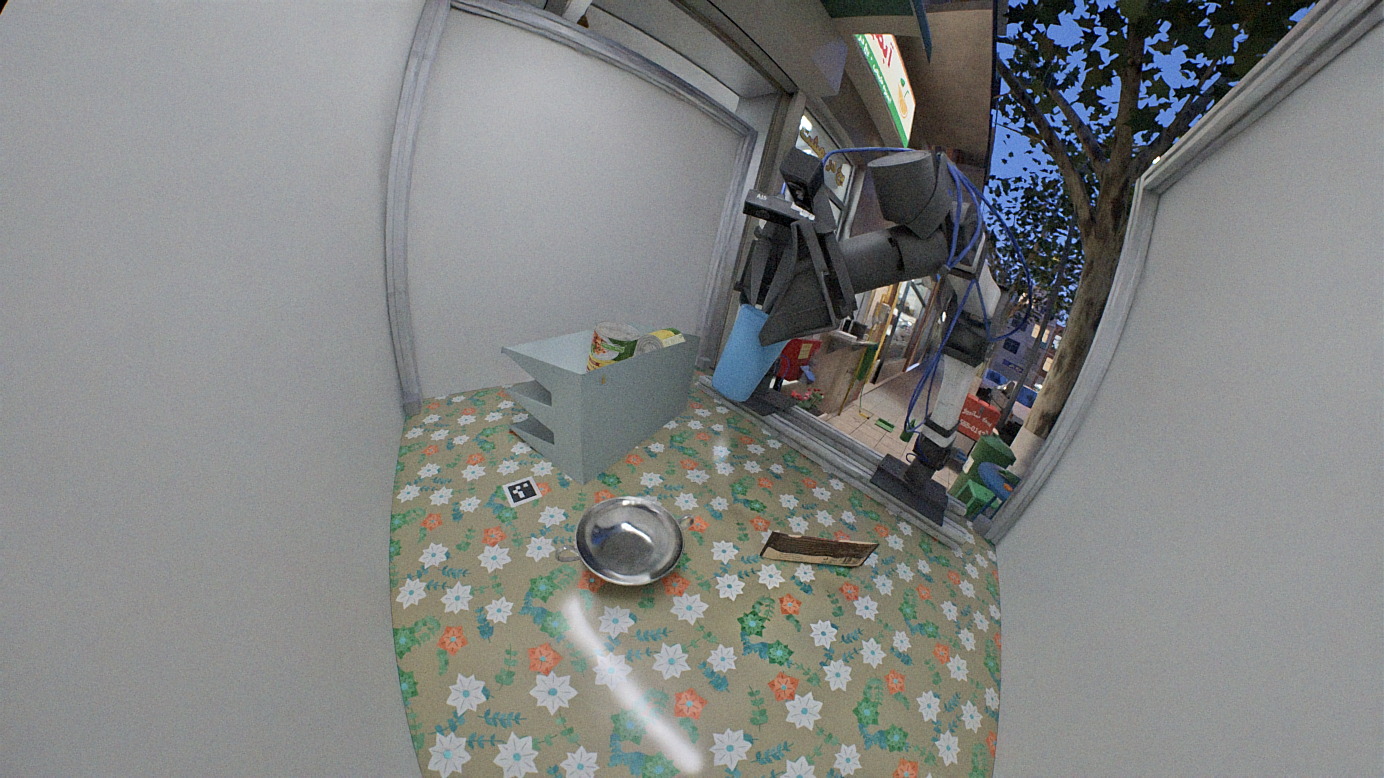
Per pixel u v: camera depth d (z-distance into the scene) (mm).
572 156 496
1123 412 208
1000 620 293
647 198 696
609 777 116
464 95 256
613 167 580
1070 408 346
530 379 708
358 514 161
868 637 290
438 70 189
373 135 142
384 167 206
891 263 218
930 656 255
